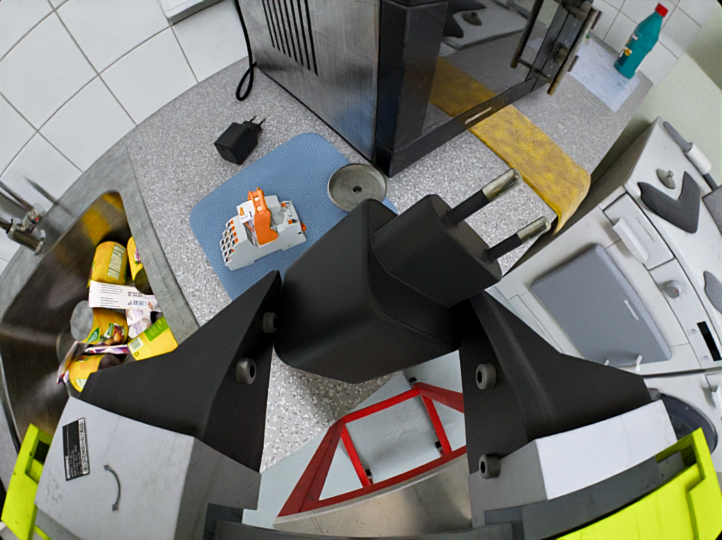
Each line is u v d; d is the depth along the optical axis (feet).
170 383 0.164
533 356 0.186
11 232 0.885
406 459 3.344
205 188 1.195
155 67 1.199
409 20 0.508
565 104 1.401
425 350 0.243
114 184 1.234
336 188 1.080
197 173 1.227
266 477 3.257
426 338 0.226
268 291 0.277
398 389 3.664
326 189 1.156
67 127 1.020
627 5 1.349
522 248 1.078
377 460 3.350
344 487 3.224
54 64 0.707
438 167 1.205
